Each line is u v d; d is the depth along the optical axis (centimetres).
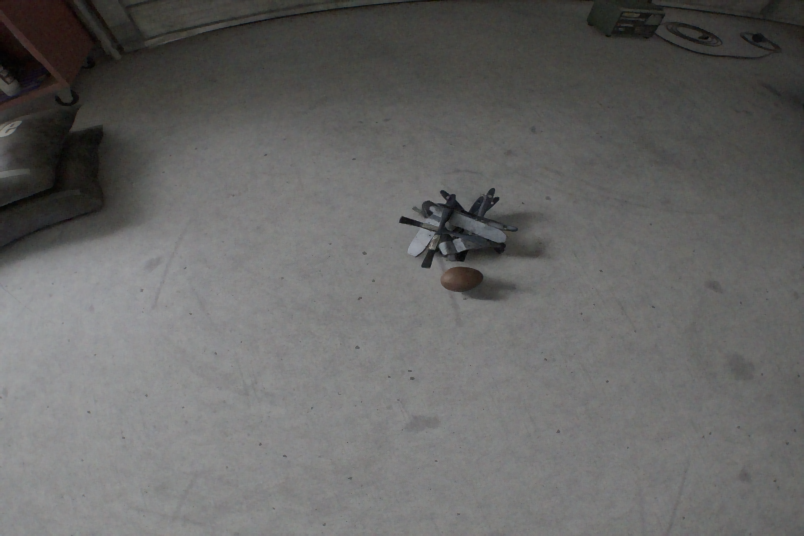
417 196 81.6
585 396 61.7
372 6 131.7
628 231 78.4
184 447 56.0
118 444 55.2
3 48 92.1
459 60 109.2
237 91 101.1
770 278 73.2
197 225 77.8
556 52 114.9
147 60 114.5
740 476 52.5
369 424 59.5
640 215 80.6
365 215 79.1
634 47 122.0
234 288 70.9
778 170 91.4
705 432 57.4
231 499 52.0
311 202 80.6
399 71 105.2
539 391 62.3
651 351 65.5
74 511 47.8
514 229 68.6
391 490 54.0
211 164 86.4
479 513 52.0
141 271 72.3
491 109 96.6
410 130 91.7
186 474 53.6
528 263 74.3
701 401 60.4
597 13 120.6
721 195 84.9
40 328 65.1
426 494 53.7
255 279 71.9
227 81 104.1
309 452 56.9
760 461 53.6
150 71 110.1
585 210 80.8
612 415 59.9
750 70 123.0
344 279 72.2
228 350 65.0
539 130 93.0
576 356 65.3
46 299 68.4
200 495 52.0
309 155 87.3
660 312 69.3
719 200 84.0
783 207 84.1
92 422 56.7
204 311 68.5
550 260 74.7
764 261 75.5
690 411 59.5
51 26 80.5
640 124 96.7
